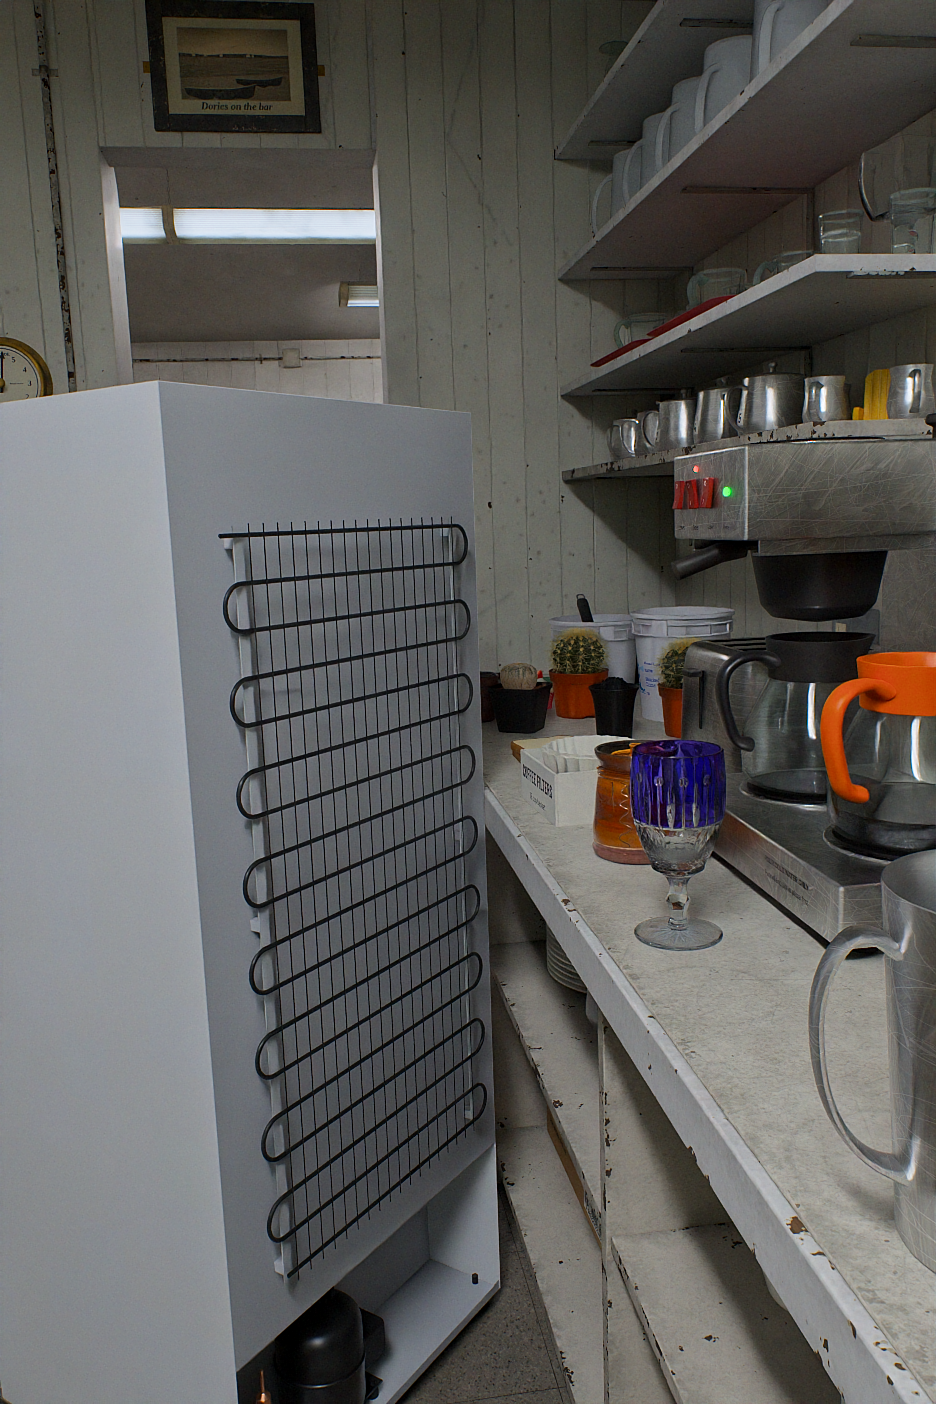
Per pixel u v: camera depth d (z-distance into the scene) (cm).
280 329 649.3
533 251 266.3
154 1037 124.5
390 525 136.2
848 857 103.7
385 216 260.2
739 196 201.7
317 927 133.0
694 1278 111.5
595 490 277.6
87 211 250.9
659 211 209.9
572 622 231.3
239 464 117.8
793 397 180.8
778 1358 100.6
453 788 151.7
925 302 161.9
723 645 169.4
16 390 252.5
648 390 261.7
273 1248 130.0
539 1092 206.8
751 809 121.4
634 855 126.4
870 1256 59.6
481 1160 172.9
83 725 122.8
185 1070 122.4
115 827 122.5
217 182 489.6
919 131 165.0
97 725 121.5
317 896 132.6
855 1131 71.5
